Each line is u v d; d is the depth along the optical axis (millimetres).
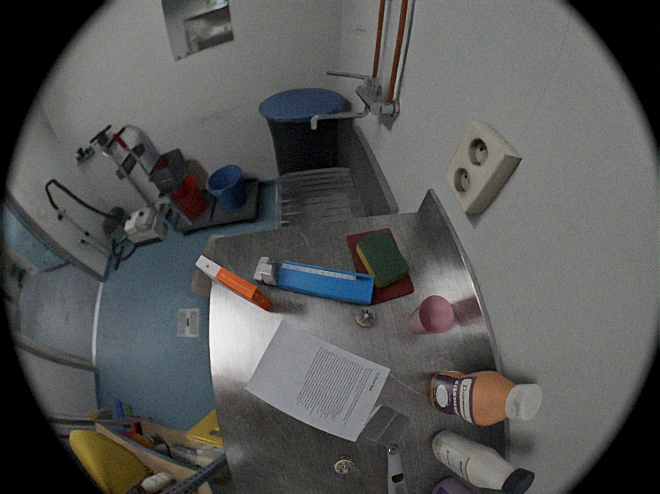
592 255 96
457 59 214
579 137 84
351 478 204
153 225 1289
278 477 198
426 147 404
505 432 167
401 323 352
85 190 899
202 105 967
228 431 237
